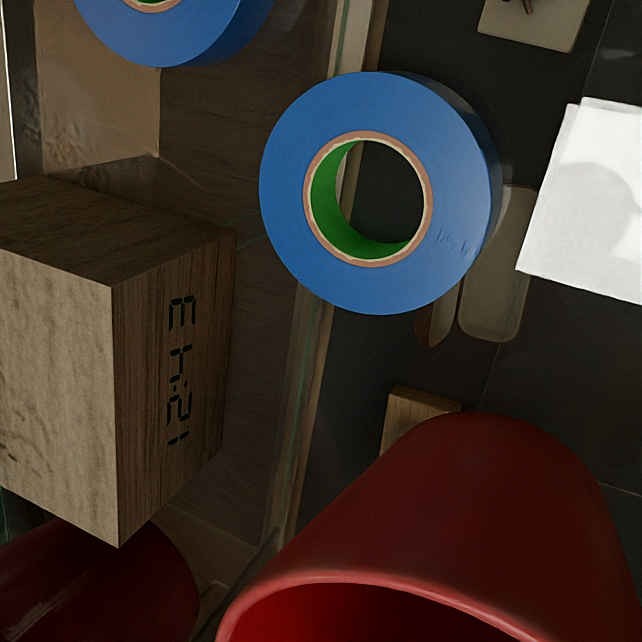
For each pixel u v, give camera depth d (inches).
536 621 4.29
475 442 6.83
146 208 8.98
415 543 4.92
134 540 11.37
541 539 5.22
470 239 6.42
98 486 7.86
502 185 6.79
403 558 4.75
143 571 10.98
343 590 7.81
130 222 8.34
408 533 5.07
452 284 6.69
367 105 6.38
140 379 7.45
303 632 7.14
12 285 7.13
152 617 10.63
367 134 6.49
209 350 8.85
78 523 8.39
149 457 8.21
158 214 8.80
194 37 6.97
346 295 7.33
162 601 10.98
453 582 4.48
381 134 6.43
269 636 6.62
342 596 7.78
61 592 9.80
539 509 5.67
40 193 8.99
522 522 5.37
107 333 6.71
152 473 8.41
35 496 8.63
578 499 6.28
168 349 7.83
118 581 10.50
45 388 7.59
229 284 8.80
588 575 5.09
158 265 7.11
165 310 7.49
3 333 7.55
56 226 7.85
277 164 7.09
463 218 6.37
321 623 7.40
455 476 6.02
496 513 5.41
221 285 8.60
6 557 10.34
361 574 4.71
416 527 5.15
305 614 7.18
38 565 10.15
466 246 6.47
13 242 7.19
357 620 7.83
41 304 7.02
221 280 8.55
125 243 7.61
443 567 4.62
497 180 6.51
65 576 10.09
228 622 5.67
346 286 7.29
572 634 4.32
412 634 8.09
